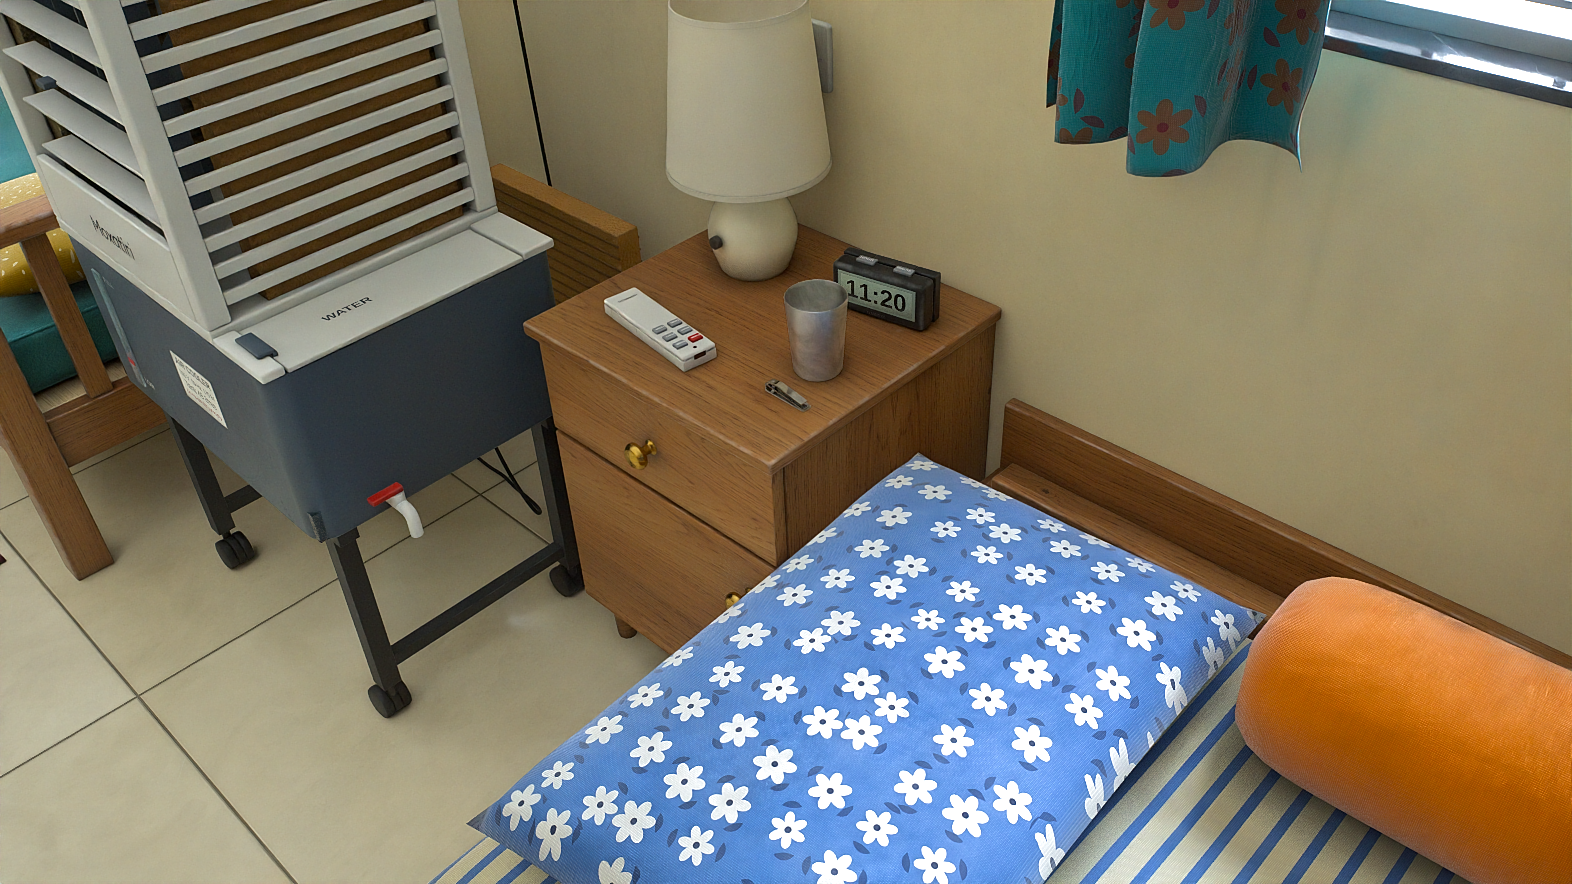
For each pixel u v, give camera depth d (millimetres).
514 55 2020
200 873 1598
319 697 1823
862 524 1233
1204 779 1119
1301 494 1356
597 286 1606
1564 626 1213
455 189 1618
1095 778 1017
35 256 1807
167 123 1315
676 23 1401
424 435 1578
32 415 1874
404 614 1950
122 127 1480
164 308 1526
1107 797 1030
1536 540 1193
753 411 1382
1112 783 1035
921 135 1497
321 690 1833
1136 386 1446
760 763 991
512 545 2066
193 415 1665
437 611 1952
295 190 1460
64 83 1409
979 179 1466
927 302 1472
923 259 1591
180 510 2169
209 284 1417
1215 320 1330
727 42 1376
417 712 1794
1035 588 1137
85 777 1724
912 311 1478
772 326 1516
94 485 2233
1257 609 1284
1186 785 1114
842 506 1461
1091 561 1178
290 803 1678
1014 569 1158
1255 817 1086
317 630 1930
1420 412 1216
